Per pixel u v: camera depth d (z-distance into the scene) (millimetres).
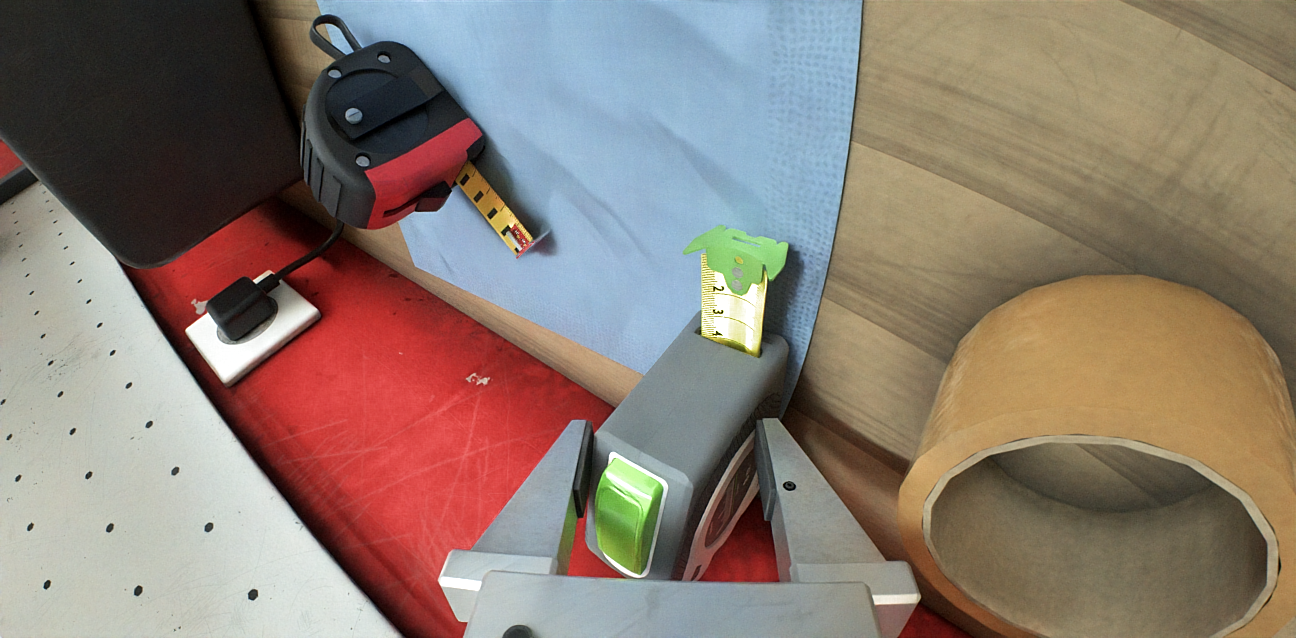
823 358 170
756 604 90
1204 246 69
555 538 136
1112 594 100
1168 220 73
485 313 327
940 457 103
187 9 233
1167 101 62
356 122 183
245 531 241
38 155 212
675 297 202
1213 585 74
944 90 94
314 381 328
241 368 330
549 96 177
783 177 138
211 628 210
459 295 336
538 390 309
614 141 172
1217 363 62
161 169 270
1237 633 62
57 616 213
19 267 442
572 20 149
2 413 308
